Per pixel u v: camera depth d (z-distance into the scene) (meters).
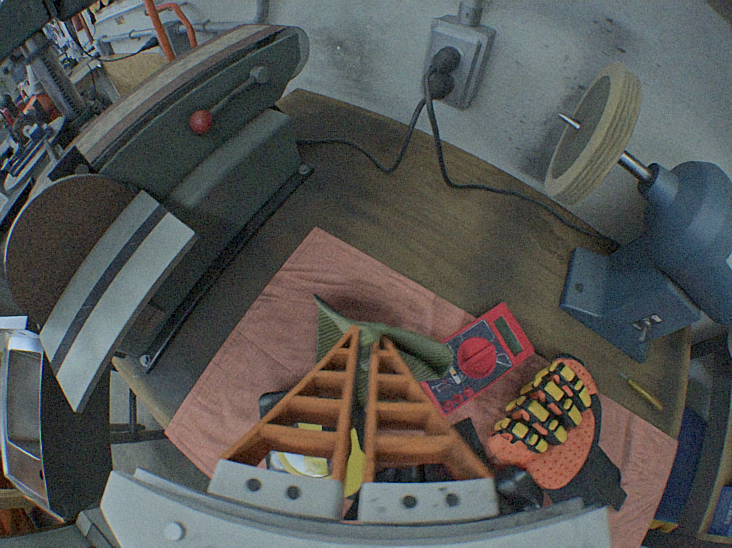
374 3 0.296
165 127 0.209
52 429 0.338
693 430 0.332
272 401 0.245
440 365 0.155
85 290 0.155
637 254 0.260
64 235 0.140
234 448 0.075
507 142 0.388
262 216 0.363
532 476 0.209
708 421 0.213
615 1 0.132
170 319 0.299
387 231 0.369
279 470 0.217
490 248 0.366
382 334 0.124
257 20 0.364
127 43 0.611
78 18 0.399
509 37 0.252
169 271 0.171
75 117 0.414
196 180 0.265
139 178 0.212
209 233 0.299
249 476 0.067
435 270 0.350
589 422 0.217
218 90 0.237
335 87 0.477
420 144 0.446
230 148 0.285
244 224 0.352
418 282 0.343
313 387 0.109
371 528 0.060
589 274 0.328
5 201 1.246
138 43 0.591
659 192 0.165
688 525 0.125
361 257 0.351
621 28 0.153
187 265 0.289
